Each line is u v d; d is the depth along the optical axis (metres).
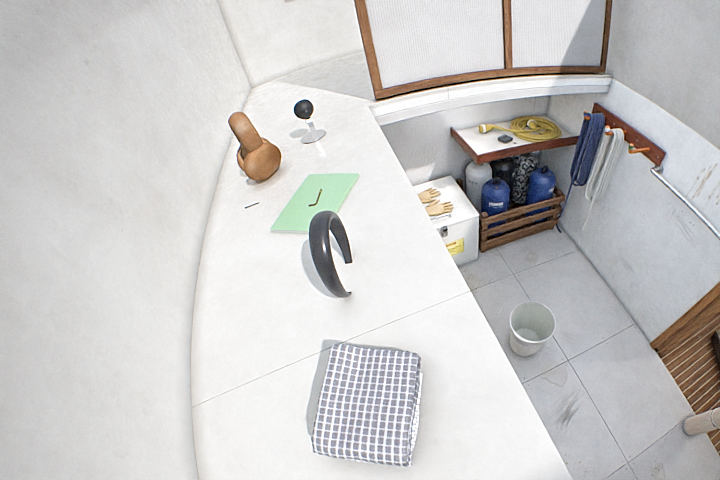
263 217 0.684
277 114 1.036
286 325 0.529
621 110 1.368
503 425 0.451
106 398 0.243
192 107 0.641
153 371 0.364
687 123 1.059
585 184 1.947
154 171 0.453
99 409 0.224
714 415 1.374
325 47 1.369
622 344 1.937
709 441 1.588
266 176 0.748
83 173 0.239
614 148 1.435
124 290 0.333
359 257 0.609
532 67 1.132
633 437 1.633
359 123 0.918
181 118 0.576
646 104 1.206
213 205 0.729
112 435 0.232
